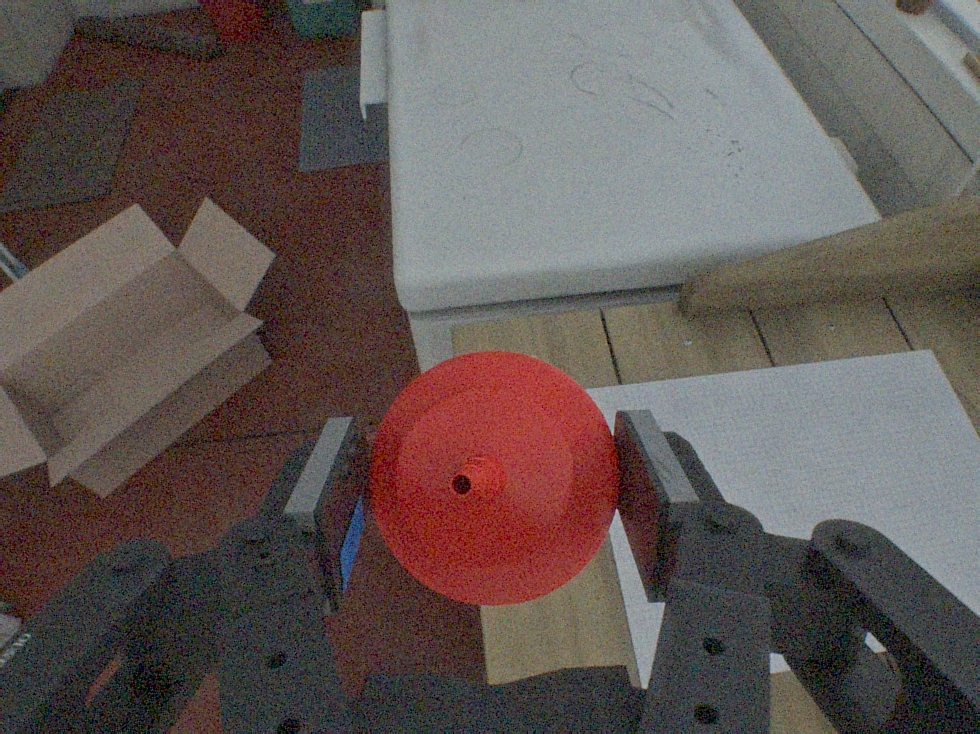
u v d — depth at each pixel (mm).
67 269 1341
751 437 435
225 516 1297
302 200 1813
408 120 652
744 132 638
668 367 469
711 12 776
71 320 1329
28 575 1226
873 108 666
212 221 1398
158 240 1426
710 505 96
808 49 771
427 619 1183
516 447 120
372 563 1242
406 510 121
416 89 683
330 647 65
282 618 69
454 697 67
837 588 82
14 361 1273
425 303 562
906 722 71
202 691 1112
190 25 2408
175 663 87
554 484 118
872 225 445
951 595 76
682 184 593
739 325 490
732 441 434
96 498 1319
